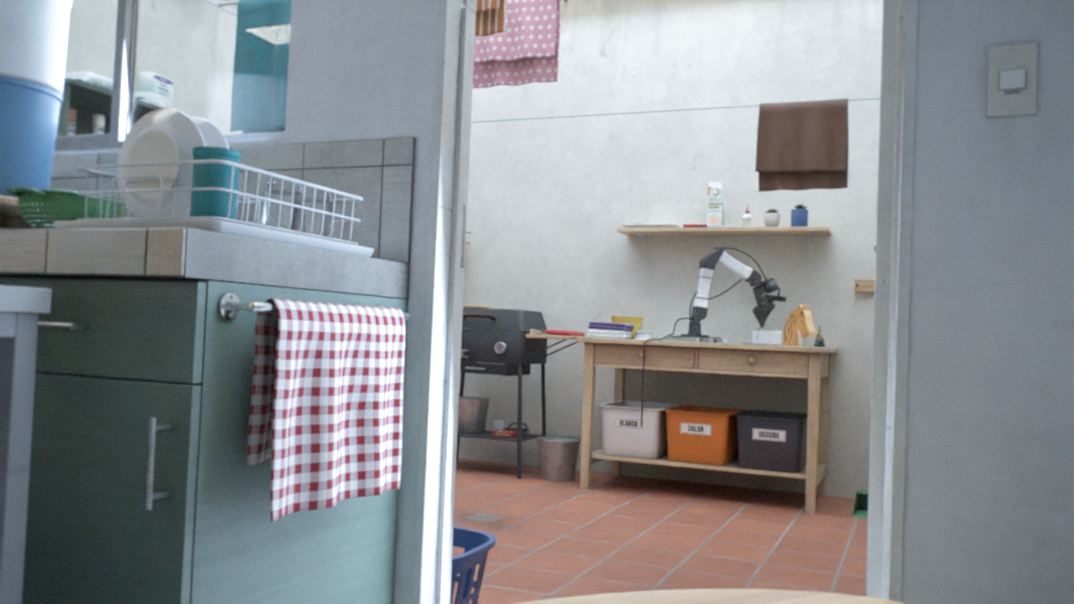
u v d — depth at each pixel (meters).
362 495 1.579
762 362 4.248
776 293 4.815
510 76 3.914
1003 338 1.428
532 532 3.525
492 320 4.907
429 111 1.848
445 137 1.847
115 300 1.371
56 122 1.924
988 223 1.444
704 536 3.581
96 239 1.345
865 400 4.620
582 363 5.216
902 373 1.478
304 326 1.422
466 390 5.494
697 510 4.119
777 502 4.411
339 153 1.916
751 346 4.236
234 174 1.471
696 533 3.630
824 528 3.833
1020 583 1.403
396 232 1.853
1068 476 1.385
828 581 2.976
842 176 3.837
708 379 4.933
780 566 3.150
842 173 3.837
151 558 1.321
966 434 1.442
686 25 5.071
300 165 1.954
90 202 1.698
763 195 4.864
